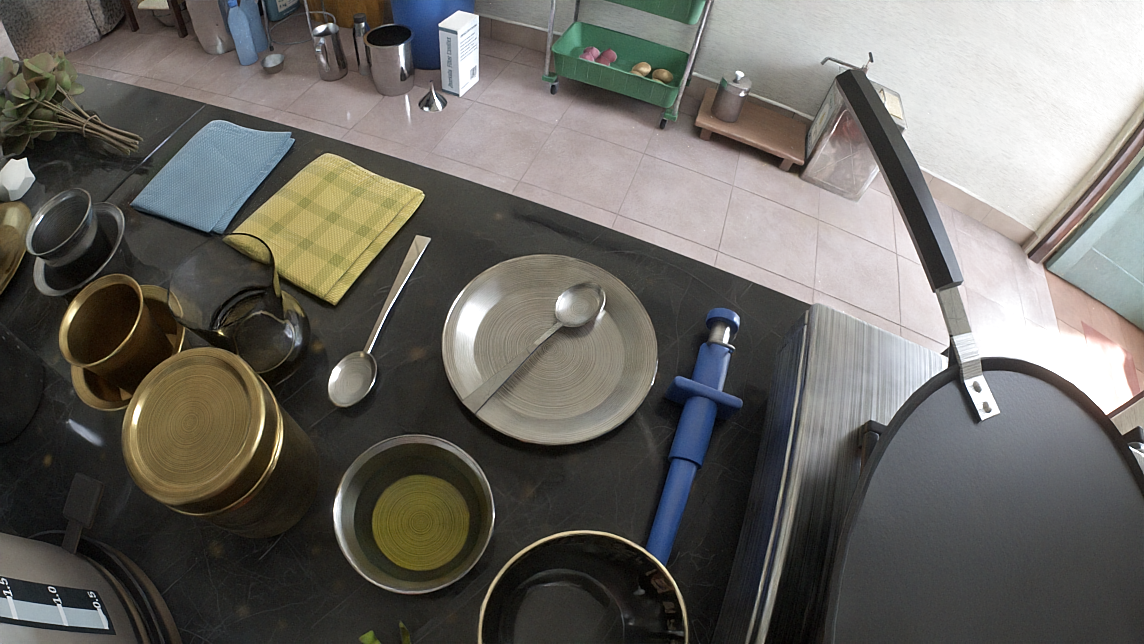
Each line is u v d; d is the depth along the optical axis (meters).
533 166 1.591
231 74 1.785
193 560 0.255
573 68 1.681
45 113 0.420
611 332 0.371
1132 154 1.112
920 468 0.182
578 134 1.698
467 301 0.362
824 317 0.289
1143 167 1.100
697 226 1.518
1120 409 0.990
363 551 0.254
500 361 0.350
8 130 0.391
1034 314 1.500
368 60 1.754
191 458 0.205
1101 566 0.154
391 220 0.400
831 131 1.511
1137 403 0.911
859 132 1.469
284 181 0.425
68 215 0.316
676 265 0.411
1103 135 1.193
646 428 0.334
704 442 0.310
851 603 0.152
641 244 0.419
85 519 0.220
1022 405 0.202
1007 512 0.172
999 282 1.562
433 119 1.681
